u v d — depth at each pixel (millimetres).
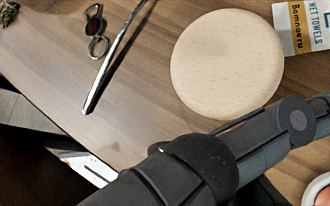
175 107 315
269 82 250
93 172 783
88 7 367
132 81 329
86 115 326
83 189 316
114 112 322
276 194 109
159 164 82
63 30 364
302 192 280
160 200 71
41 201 226
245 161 98
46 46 362
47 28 370
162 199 72
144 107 319
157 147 135
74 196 282
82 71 342
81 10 368
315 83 306
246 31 262
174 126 310
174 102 317
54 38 363
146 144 308
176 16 344
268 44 257
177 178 79
